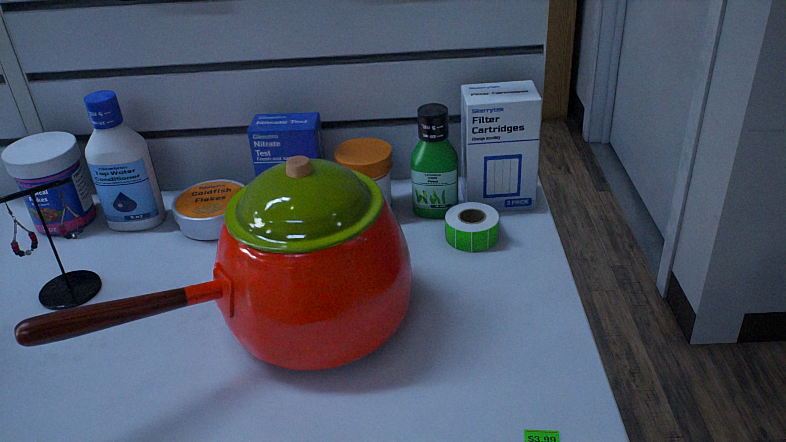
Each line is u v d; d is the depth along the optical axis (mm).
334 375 577
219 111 786
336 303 529
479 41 742
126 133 725
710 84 1627
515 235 728
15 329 477
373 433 526
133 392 574
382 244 549
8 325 653
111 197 749
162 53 749
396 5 721
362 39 741
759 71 1414
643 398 1689
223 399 562
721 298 1743
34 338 477
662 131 2172
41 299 676
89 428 545
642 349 1824
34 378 594
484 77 764
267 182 547
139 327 641
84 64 755
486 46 745
